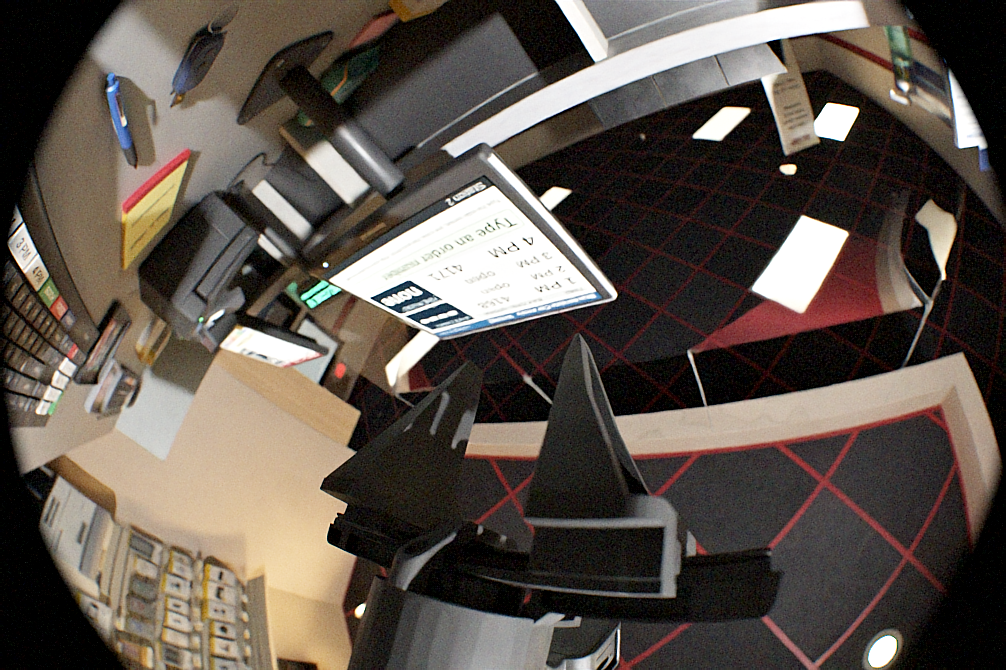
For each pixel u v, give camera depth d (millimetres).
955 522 482
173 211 333
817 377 1982
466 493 2251
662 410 2661
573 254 438
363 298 588
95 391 323
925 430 820
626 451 107
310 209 937
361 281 532
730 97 4854
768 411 1302
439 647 61
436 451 139
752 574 53
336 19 280
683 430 1512
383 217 392
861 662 461
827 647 627
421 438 134
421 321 658
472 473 2332
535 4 428
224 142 333
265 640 1194
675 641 1060
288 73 306
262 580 1542
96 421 417
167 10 68
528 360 3890
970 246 1219
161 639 717
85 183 105
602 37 417
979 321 1032
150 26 67
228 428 1862
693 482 1507
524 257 450
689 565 64
